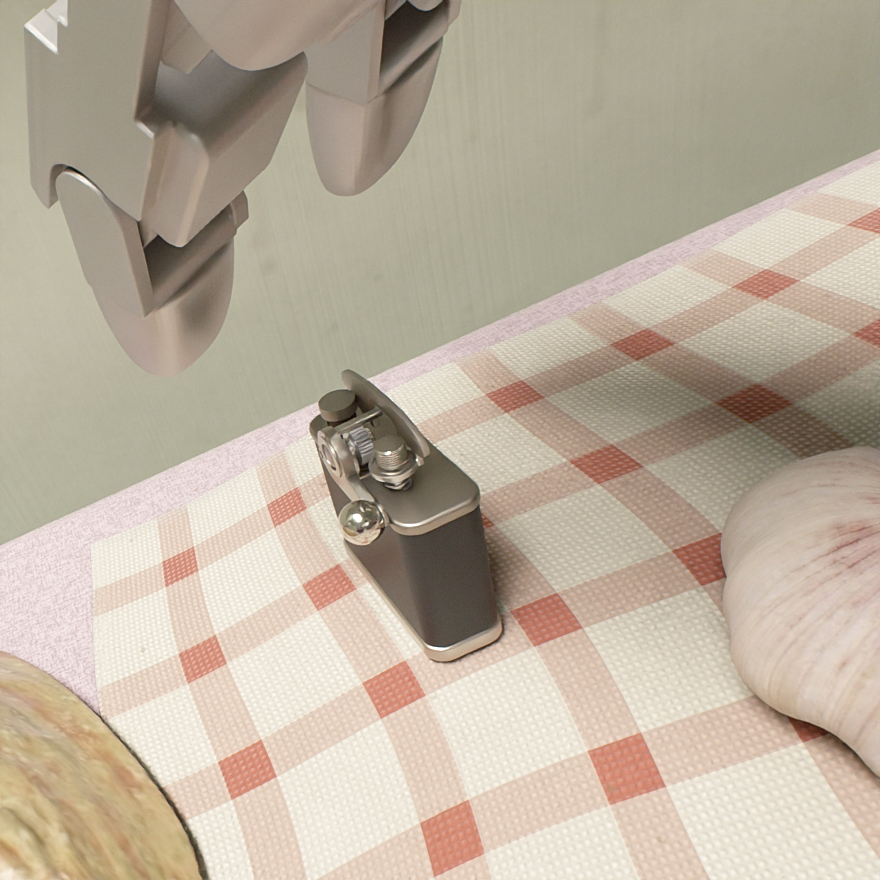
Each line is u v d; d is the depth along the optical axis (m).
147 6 0.083
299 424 0.257
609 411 0.213
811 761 0.142
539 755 0.160
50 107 0.112
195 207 0.112
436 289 0.309
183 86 0.102
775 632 0.130
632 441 0.204
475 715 0.170
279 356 0.314
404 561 0.165
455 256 0.303
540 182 0.291
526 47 0.264
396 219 0.290
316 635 0.198
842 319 0.206
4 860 0.148
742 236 0.241
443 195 0.288
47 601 0.244
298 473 0.241
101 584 0.239
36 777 0.168
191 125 0.101
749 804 0.141
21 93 0.246
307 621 0.202
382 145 0.163
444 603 0.168
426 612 0.171
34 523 0.340
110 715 0.205
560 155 0.287
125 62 0.092
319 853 0.162
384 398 0.161
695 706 0.155
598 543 0.187
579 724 0.161
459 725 0.170
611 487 0.197
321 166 0.173
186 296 0.143
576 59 0.269
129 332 0.153
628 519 0.189
